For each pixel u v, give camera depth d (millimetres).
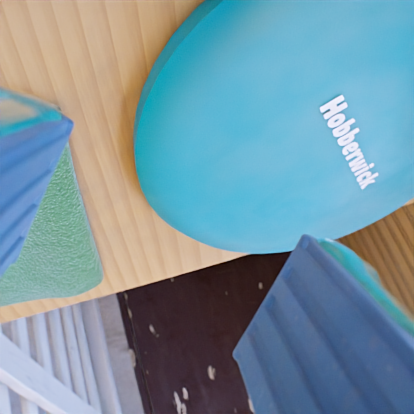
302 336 64
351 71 199
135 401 2830
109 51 187
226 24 173
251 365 74
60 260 264
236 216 262
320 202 274
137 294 1167
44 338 736
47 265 265
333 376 54
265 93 197
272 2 167
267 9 168
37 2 160
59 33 174
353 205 287
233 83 188
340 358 55
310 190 261
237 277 1171
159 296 1160
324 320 62
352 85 205
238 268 1184
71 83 194
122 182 251
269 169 237
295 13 170
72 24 172
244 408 995
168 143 208
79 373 882
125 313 1142
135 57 193
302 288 72
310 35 178
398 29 186
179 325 1115
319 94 205
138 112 211
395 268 877
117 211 268
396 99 220
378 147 246
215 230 268
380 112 224
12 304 299
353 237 1053
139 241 297
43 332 741
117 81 200
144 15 178
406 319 52
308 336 63
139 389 1036
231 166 228
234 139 214
